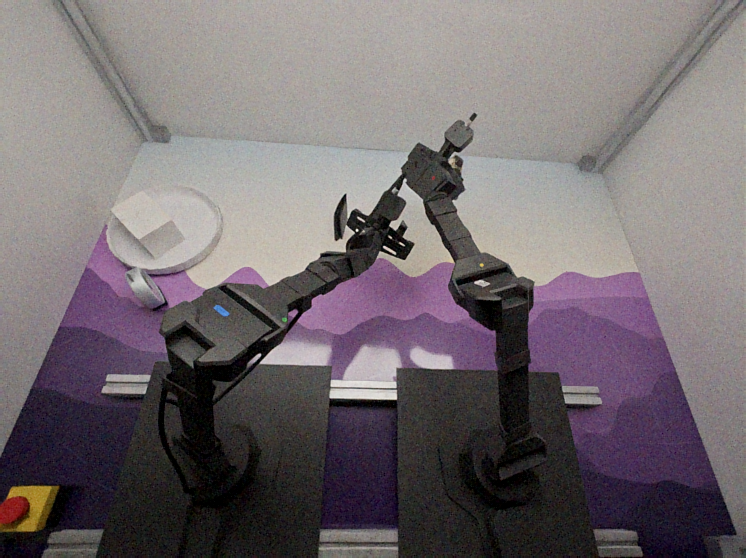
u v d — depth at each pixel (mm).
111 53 890
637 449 791
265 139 1123
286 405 731
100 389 761
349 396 755
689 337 851
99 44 859
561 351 883
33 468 687
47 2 750
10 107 682
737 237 753
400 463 699
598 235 1063
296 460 687
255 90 976
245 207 1009
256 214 1000
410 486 682
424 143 1132
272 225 988
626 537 677
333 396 753
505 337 494
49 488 630
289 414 724
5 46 667
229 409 711
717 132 805
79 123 848
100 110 913
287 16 815
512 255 1005
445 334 880
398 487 680
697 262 839
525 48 872
